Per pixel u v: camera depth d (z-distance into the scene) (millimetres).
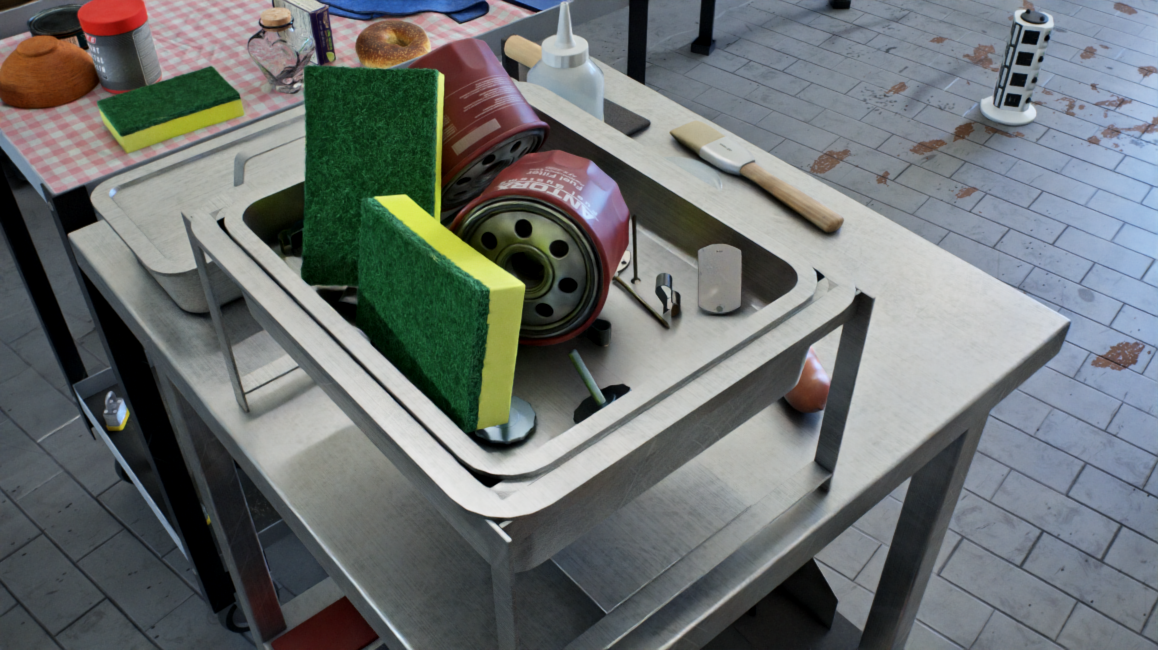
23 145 1202
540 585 726
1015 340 910
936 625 1677
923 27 3237
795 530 760
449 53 714
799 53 3107
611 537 728
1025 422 2004
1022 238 2436
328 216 688
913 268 984
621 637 673
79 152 1190
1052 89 2955
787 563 758
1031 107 2834
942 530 1112
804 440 825
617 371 661
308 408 851
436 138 686
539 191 608
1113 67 3053
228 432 834
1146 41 3178
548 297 635
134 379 1242
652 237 763
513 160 758
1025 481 1897
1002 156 2695
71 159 1179
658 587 700
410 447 568
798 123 2813
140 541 1801
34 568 1758
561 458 559
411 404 586
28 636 1661
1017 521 1830
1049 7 3348
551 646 691
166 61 1349
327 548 749
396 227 612
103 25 1221
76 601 1710
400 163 682
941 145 2733
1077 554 1777
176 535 1518
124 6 1250
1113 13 3320
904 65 3055
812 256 691
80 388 1759
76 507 1854
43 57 1257
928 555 1126
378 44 1320
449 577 731
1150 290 2296
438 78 682
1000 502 1861
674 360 668
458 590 723
